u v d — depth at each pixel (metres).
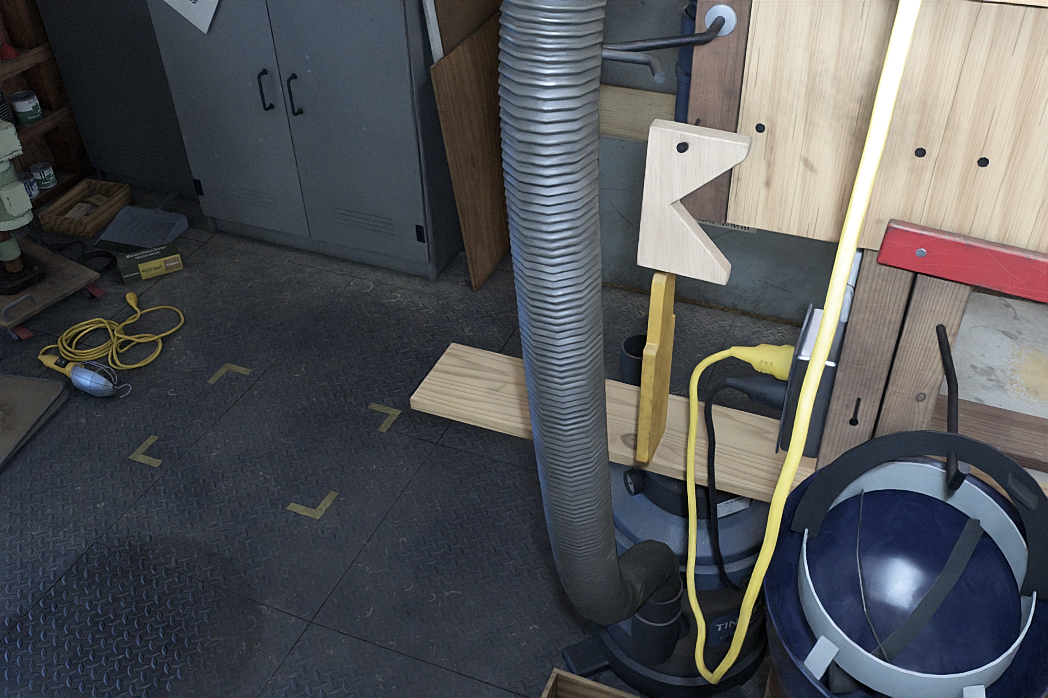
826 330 0.486
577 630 2.114
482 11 2.946
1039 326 1.518
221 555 2.295
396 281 3.183
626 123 2.885
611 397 1.376
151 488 2.471
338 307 3.074
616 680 2.016
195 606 2.182
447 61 2.767
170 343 2.944
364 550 2.299
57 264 3.136
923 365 0.855
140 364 2.849
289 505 2.415
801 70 0.726
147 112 3.402
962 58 0.679
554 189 0.681
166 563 2.280
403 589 2.208
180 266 3.253
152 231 3.451
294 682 2.026
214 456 2.557
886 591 0.939
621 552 1.698
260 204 3.238
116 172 3.646
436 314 3.035
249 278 3.212
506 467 2.506
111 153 3.595
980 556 0.886
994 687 0.831
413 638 2.105
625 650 1.889
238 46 2.888
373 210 3.062
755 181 0.793
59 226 3.434
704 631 0.994
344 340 2.939
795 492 0.868
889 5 0.677
